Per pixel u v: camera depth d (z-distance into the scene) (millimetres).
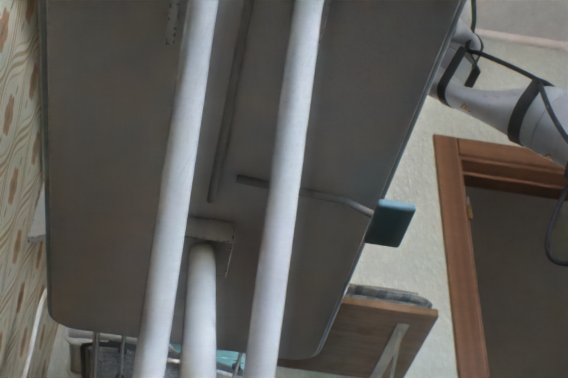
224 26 754
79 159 894
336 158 859
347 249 960
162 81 806
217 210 932
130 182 912
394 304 1795
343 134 834
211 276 845
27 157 1282
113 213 952
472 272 2202
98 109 840
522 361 4215
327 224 933
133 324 1109
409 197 2357
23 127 1216
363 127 825
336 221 928
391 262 2211
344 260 975
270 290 593
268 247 598
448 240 2259
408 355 1902
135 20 758
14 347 1416
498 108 1251
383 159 854
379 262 2207
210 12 615
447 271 2200
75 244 999
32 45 1194
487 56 1274
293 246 965
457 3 715
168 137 609
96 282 1050
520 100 1229
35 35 1205
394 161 855
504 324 4006
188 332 719
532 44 2817
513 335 4063
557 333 4020
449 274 2191
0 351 1292
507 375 4317
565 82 2733
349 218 922
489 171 2492
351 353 1917
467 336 2079
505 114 1245
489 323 4011
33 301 1553
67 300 1083
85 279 1047
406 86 784
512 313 3939
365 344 1886
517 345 4120
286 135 606
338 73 780
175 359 1206
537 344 4099
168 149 605
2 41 1008
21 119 1193
